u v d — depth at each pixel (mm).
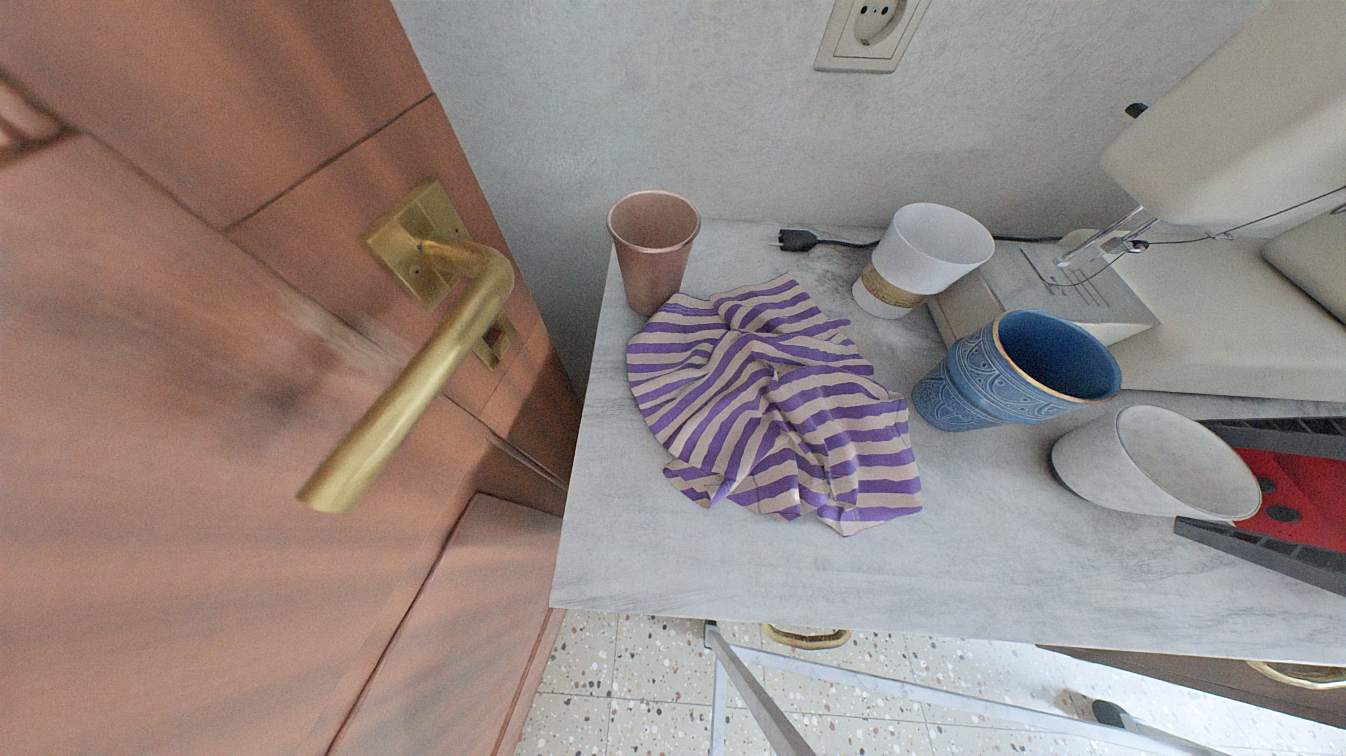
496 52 330
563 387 419
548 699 819
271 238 117
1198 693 841
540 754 772
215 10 93
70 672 102
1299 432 219
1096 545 263
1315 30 169
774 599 242
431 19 312
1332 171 183
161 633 119
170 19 86
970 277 328
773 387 277
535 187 456
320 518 164
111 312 91
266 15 102
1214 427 243
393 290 166
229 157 103
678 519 268
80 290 85
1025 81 325
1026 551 260
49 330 83
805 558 256
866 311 381
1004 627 236
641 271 302
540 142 403
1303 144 174
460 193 188
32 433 85
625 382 331
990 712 673
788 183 429
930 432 309
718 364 308
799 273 411
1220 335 281
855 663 861
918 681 845
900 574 251
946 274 300
